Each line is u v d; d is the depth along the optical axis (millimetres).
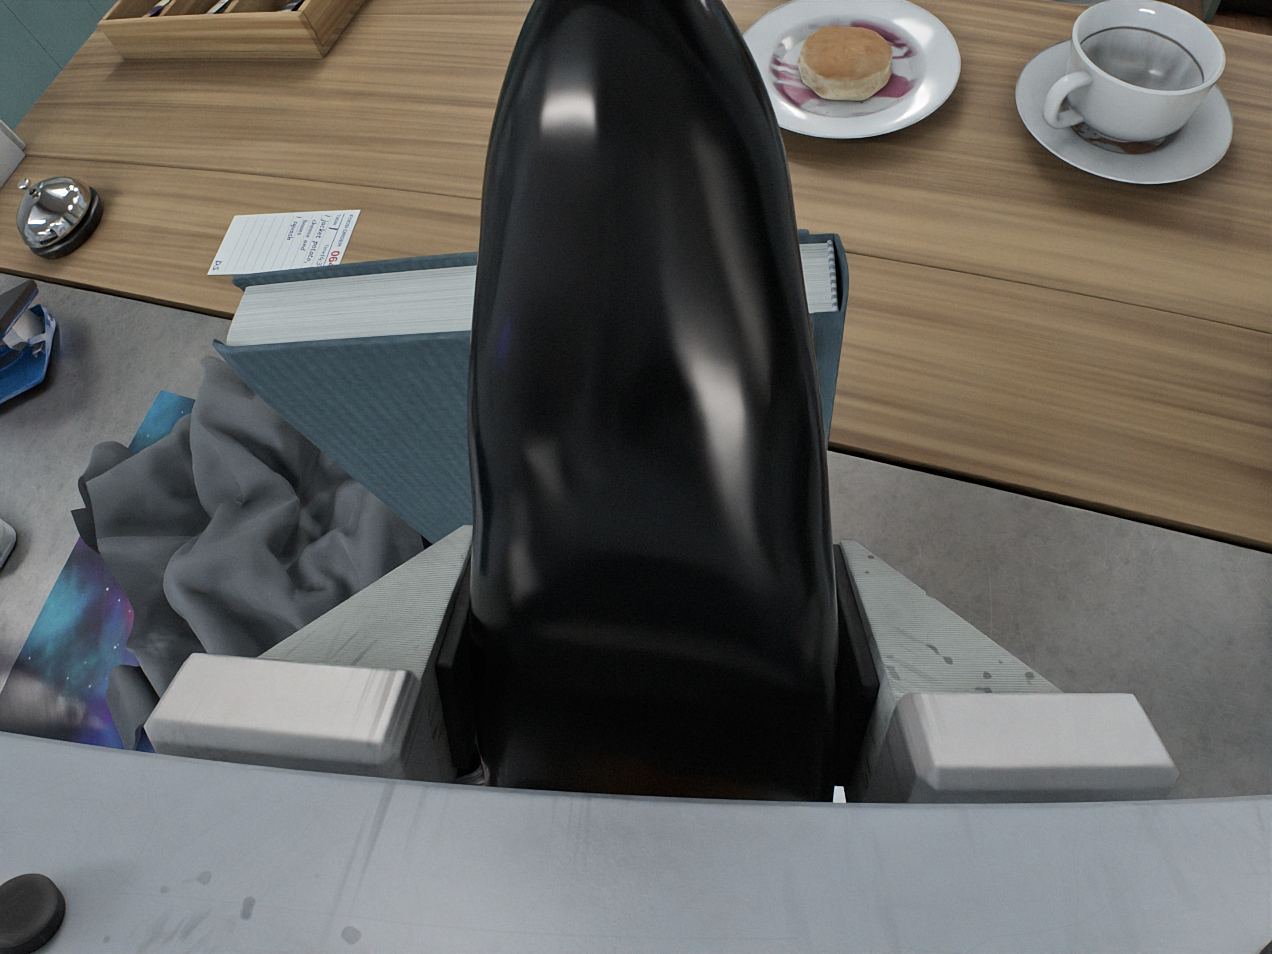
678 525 75
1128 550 399
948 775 69
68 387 605
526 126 67
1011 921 52
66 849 55
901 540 426
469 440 83
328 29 717
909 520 430
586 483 76
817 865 56
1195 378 430
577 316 70
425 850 57
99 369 606
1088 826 58
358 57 711
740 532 75
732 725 85
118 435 571
